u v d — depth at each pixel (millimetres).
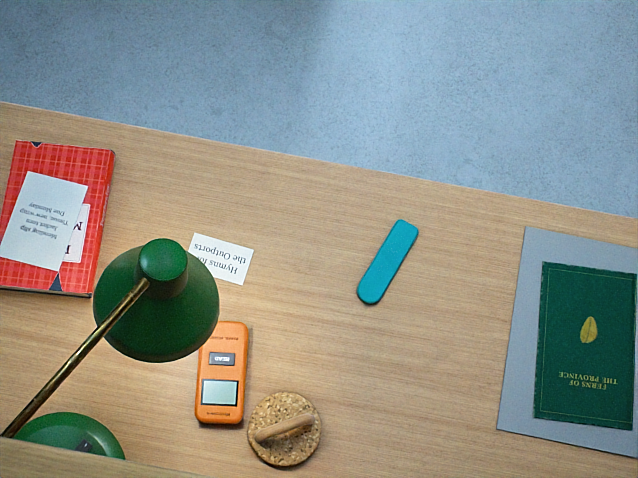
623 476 1323
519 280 1394
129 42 2473
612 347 1369
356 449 1318
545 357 1360
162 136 1439
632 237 1423
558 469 1322
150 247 1018
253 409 1328
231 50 2478
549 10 2549
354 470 1310
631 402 1348
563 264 1401
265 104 2438
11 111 1440
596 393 1349
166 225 1399
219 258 1387
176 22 2495
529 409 1341
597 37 2532
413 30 2516
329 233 1406
